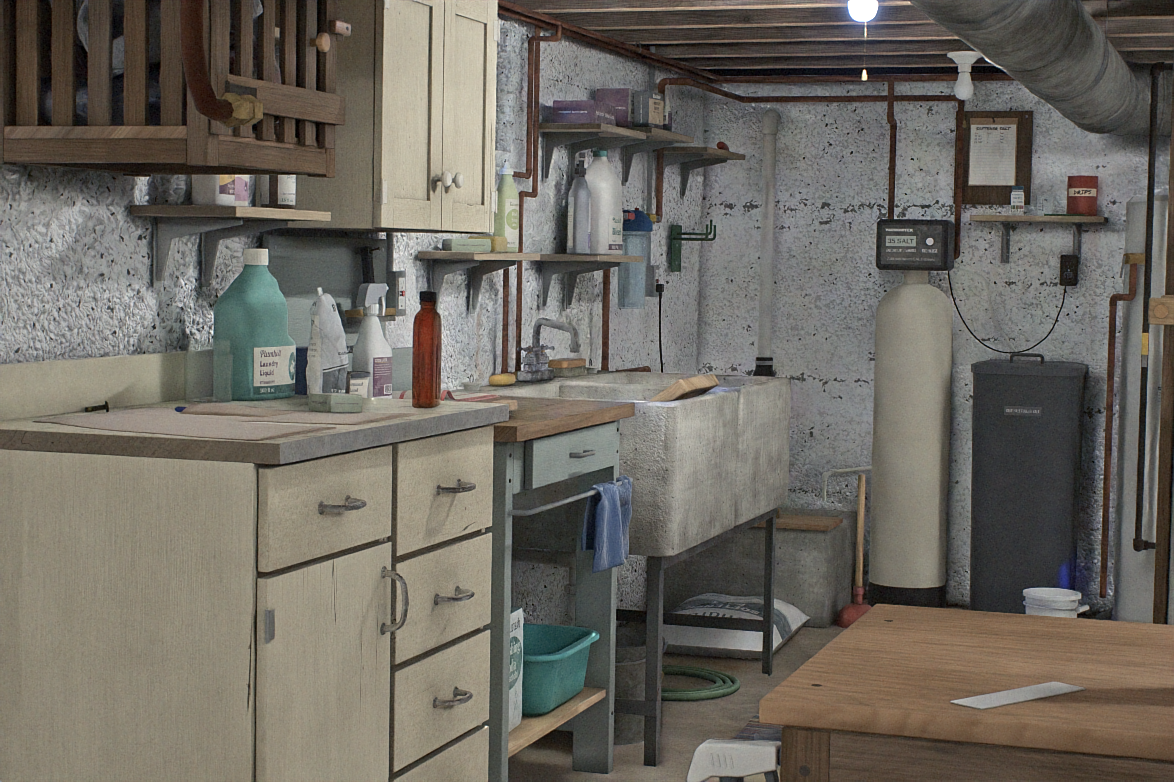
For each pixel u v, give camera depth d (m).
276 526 3.043
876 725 1.547
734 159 7.057
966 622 1.933
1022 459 6.654
